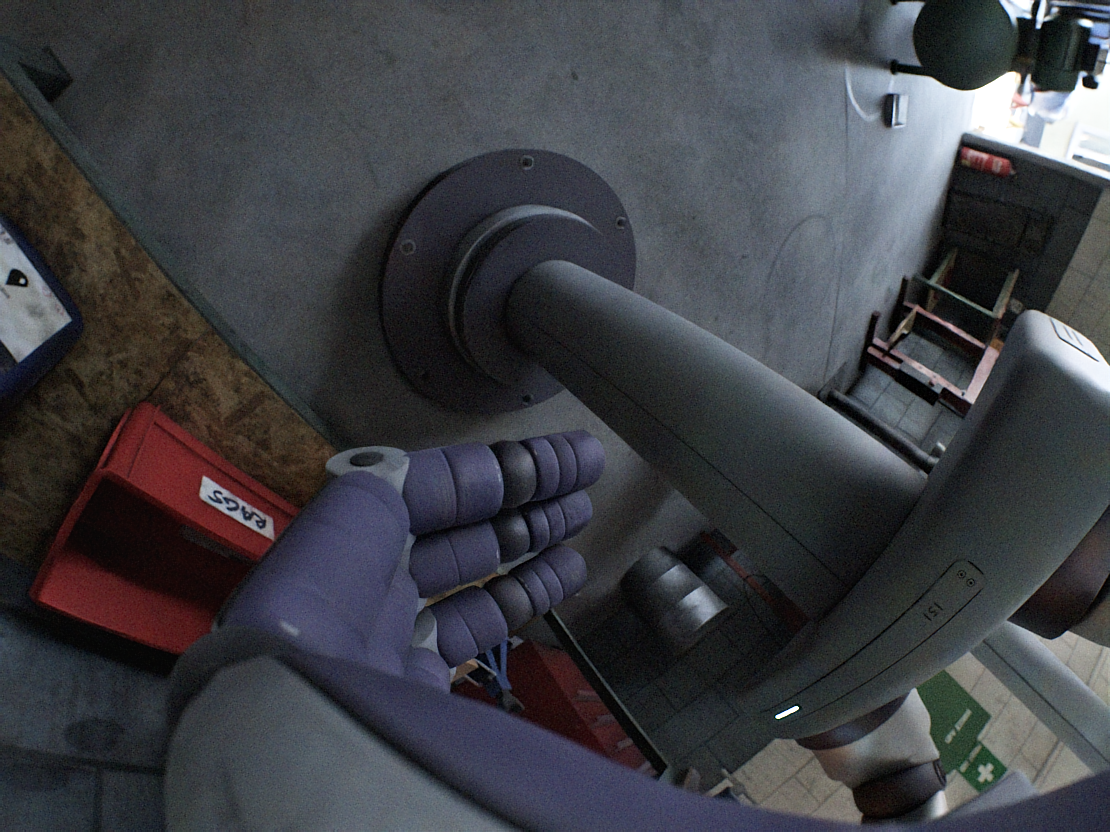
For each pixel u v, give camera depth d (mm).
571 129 635
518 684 1343
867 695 187
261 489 518
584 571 110
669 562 1843
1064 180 1221
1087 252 1315
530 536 100
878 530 244
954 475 144
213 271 447
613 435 1222
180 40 234
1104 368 102
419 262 606
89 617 278
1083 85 450
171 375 369
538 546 101
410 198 573
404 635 65
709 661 1839
